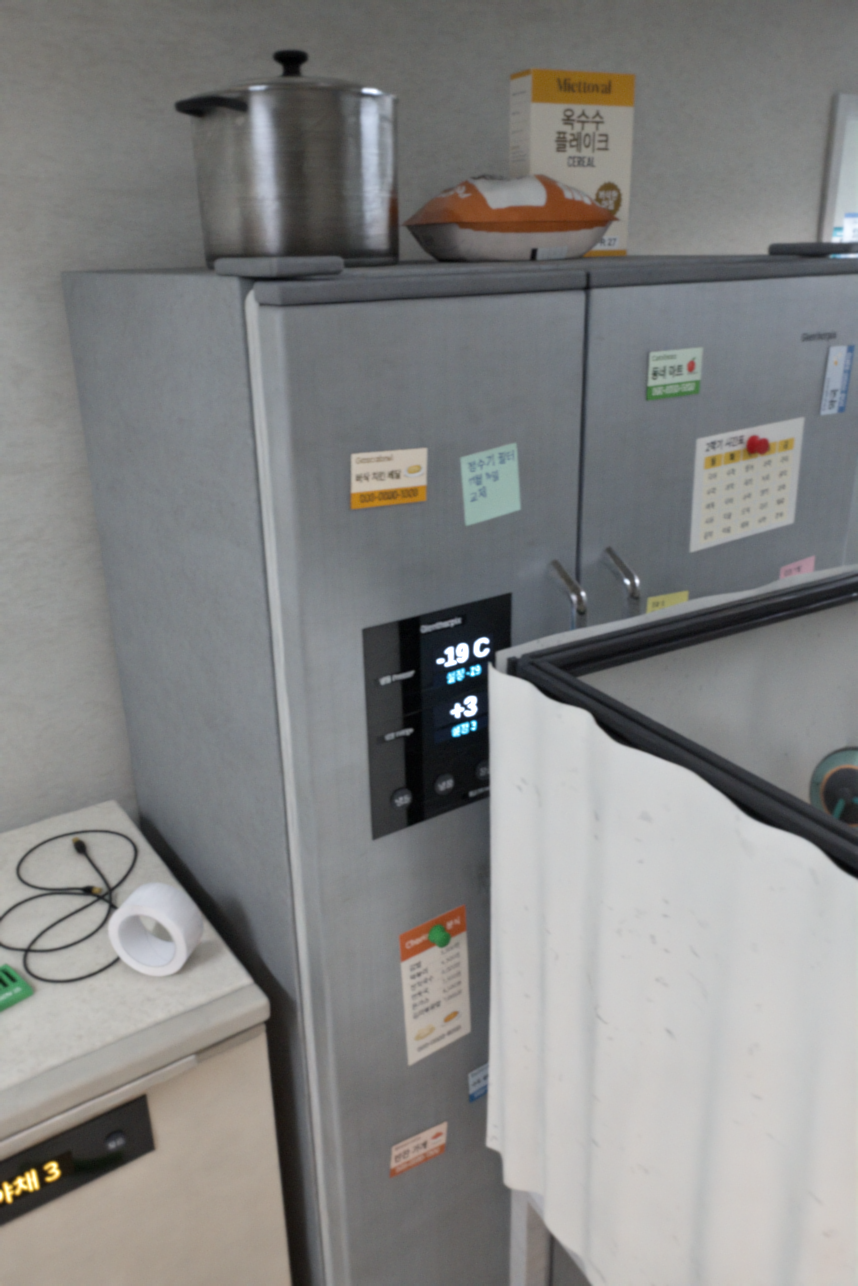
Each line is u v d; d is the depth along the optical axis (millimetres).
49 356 1508
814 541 1460
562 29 1828
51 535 1589
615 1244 1052
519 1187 1237
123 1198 1236
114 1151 1202
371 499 1015
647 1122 974
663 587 1306
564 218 1395
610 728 936
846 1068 722
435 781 1180
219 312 1008
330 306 931
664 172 2059
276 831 1206
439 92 1731
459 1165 1432
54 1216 1186
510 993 1142
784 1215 827
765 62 2122
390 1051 1279
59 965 1297
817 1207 772
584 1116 1082
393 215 1264
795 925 751
